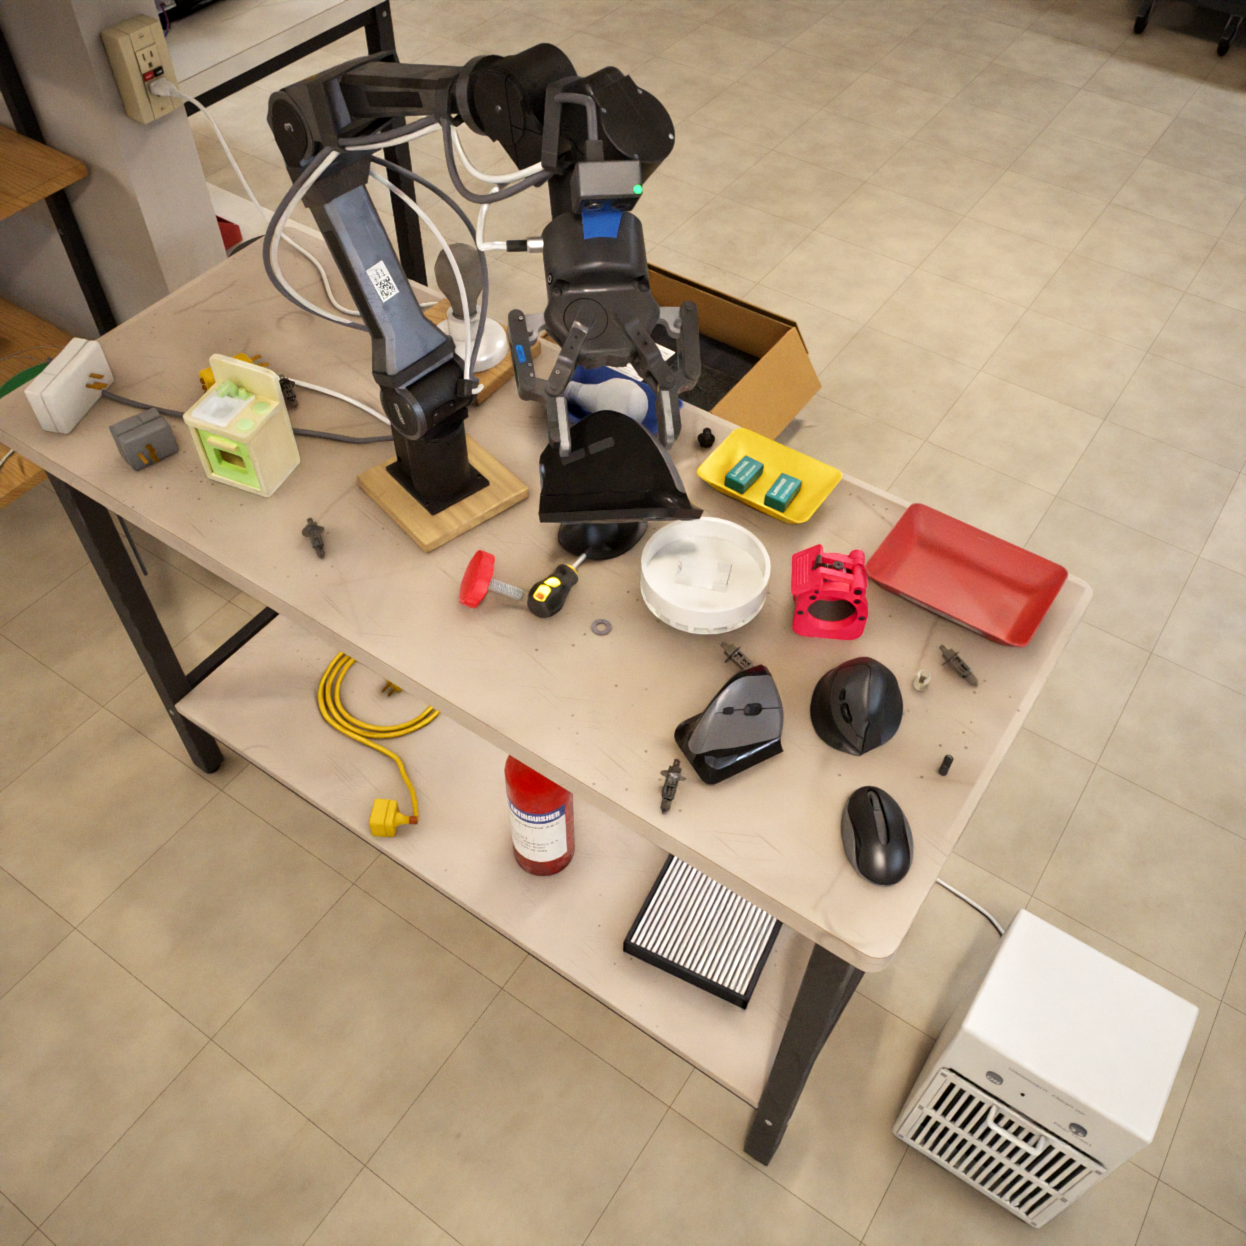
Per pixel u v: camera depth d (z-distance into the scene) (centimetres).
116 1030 169.5
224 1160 158.3
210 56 179.0
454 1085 165.2
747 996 148.7
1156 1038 128.9
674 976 153.3
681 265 298.1
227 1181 156.6
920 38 385.4
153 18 151.7
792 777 105.8
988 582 121.3
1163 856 190.4
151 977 174.7
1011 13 399.0
